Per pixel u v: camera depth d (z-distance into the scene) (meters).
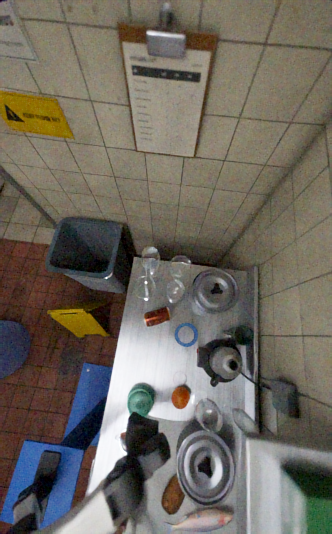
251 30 0.456
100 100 0.627
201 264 1.838
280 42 0.468
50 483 0.743
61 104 0.656
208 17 0.447
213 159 0.773
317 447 0.377
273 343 0.724
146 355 0.889
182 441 0.709
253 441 0.367
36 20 0.489
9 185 2.197
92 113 0.667
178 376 0.866
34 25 0.497
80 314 1.295
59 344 1.720
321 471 0.357
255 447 0.364
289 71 0.511
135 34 0.473
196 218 1.158
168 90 0.562
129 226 1.353
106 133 0.727
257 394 0.770
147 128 0.670
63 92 0.623
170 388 0.852
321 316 0.520
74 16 0.473
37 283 1.877
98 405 1.385
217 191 0.929
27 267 1.922
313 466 0.358
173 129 0.661
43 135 0.773
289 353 0.628
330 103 0.564
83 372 1.645
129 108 0.621
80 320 1.387
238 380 0.865
